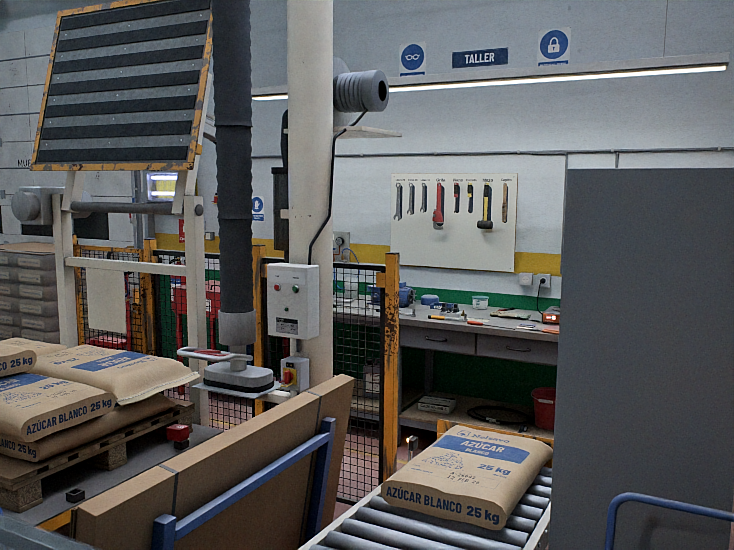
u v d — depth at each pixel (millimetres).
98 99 3586
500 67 4475
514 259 4572
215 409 5181
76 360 3236
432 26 4660
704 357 1660
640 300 1713
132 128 3431
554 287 4485
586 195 1744
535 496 2420
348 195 5133
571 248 1778
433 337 4217
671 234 1661
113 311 3715
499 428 4190
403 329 4309
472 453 2507
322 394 2302
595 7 4157
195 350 3027
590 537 1849
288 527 2297
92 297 3781
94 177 6305
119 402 2881
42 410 2545
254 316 3083
